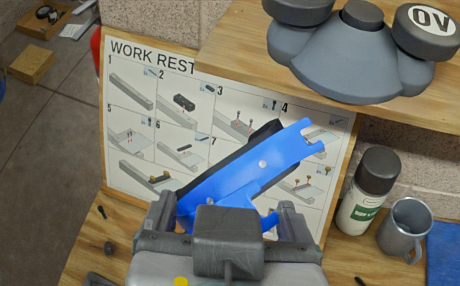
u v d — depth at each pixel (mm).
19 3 1878
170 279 135
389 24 490
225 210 171
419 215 708
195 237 141
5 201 1146
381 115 381
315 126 573
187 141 576
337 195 615
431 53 349
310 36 365
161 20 528
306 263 175
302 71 361
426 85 390
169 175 597
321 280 162
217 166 339
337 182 607
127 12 520
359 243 698
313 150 377
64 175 1389
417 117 380
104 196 598
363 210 637
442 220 784
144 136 572
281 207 259
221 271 145
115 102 551
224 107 559
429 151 668
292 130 373
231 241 146
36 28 1958
